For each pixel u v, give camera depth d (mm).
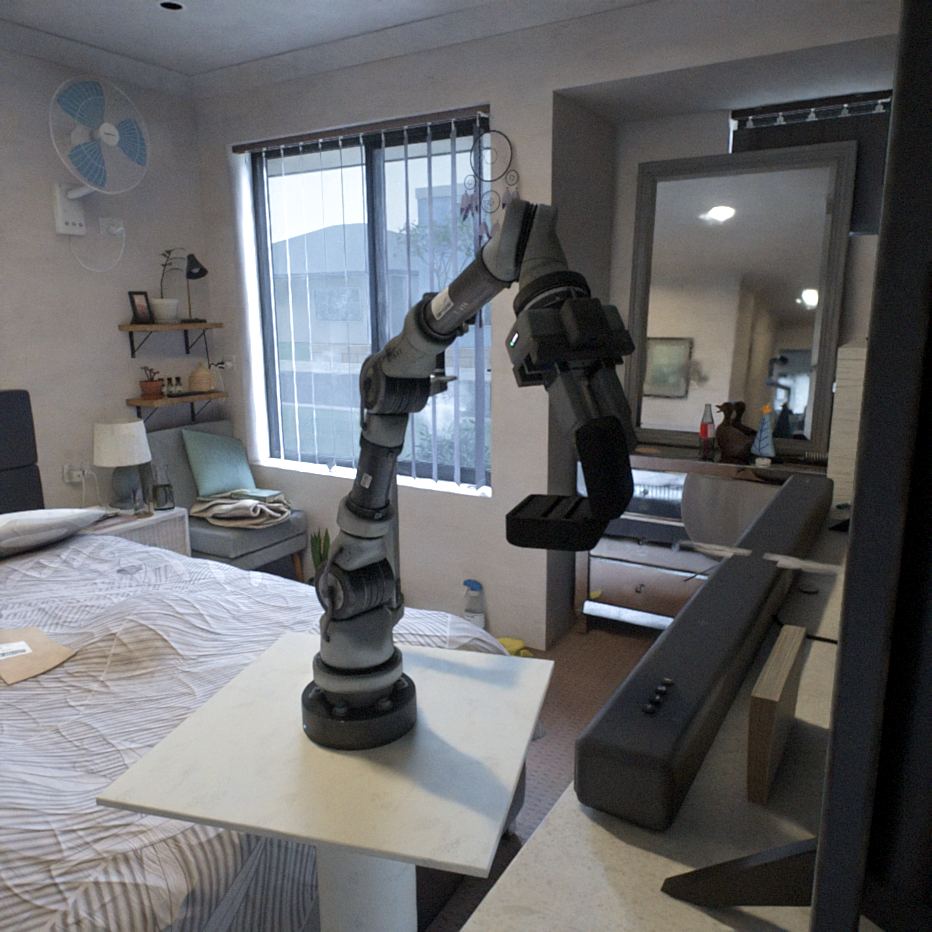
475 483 3334
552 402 644
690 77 2543
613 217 3274
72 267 3156
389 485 1013
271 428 3927
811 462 2793
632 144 3176
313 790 968
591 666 2993
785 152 2857
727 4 2347
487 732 1095
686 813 678
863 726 329
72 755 1381
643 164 3136
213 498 3465
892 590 314
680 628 891
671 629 890
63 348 3158
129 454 3204
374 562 1072
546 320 633
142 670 1678
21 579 2269
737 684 850
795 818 670
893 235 290
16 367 3003
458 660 1317
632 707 719
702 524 2371
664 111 2995
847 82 2620
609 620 3423
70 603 2077
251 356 3791
